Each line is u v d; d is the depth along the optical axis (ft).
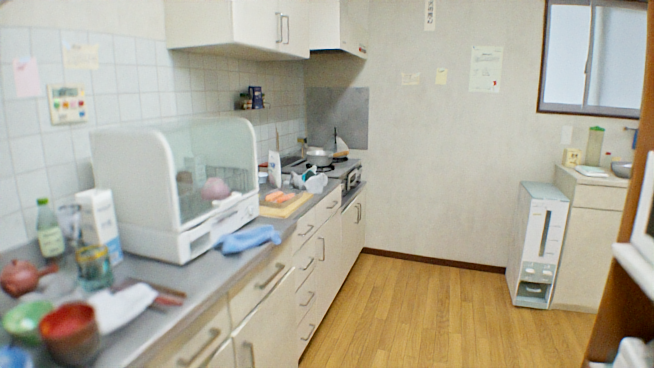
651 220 2.593
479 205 8.121
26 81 2.770
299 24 5.749
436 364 5.511
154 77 4.283
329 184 6.290
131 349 2.078
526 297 6.933
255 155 4.210
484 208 8.097
